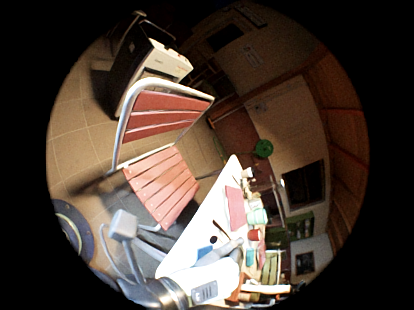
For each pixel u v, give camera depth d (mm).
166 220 480
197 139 1848
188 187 694
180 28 1646
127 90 563
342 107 828
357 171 773
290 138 1977
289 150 2068
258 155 2413
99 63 650
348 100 627
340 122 1020
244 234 478
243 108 2178
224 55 1857
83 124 530
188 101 379
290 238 2696
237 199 480
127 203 680
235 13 1225
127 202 683
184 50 2260
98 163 591
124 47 440
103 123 688
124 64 493
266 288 176
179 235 917
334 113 1103
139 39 381
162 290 56
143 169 489
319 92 1274
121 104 648
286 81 1598
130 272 420
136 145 919
